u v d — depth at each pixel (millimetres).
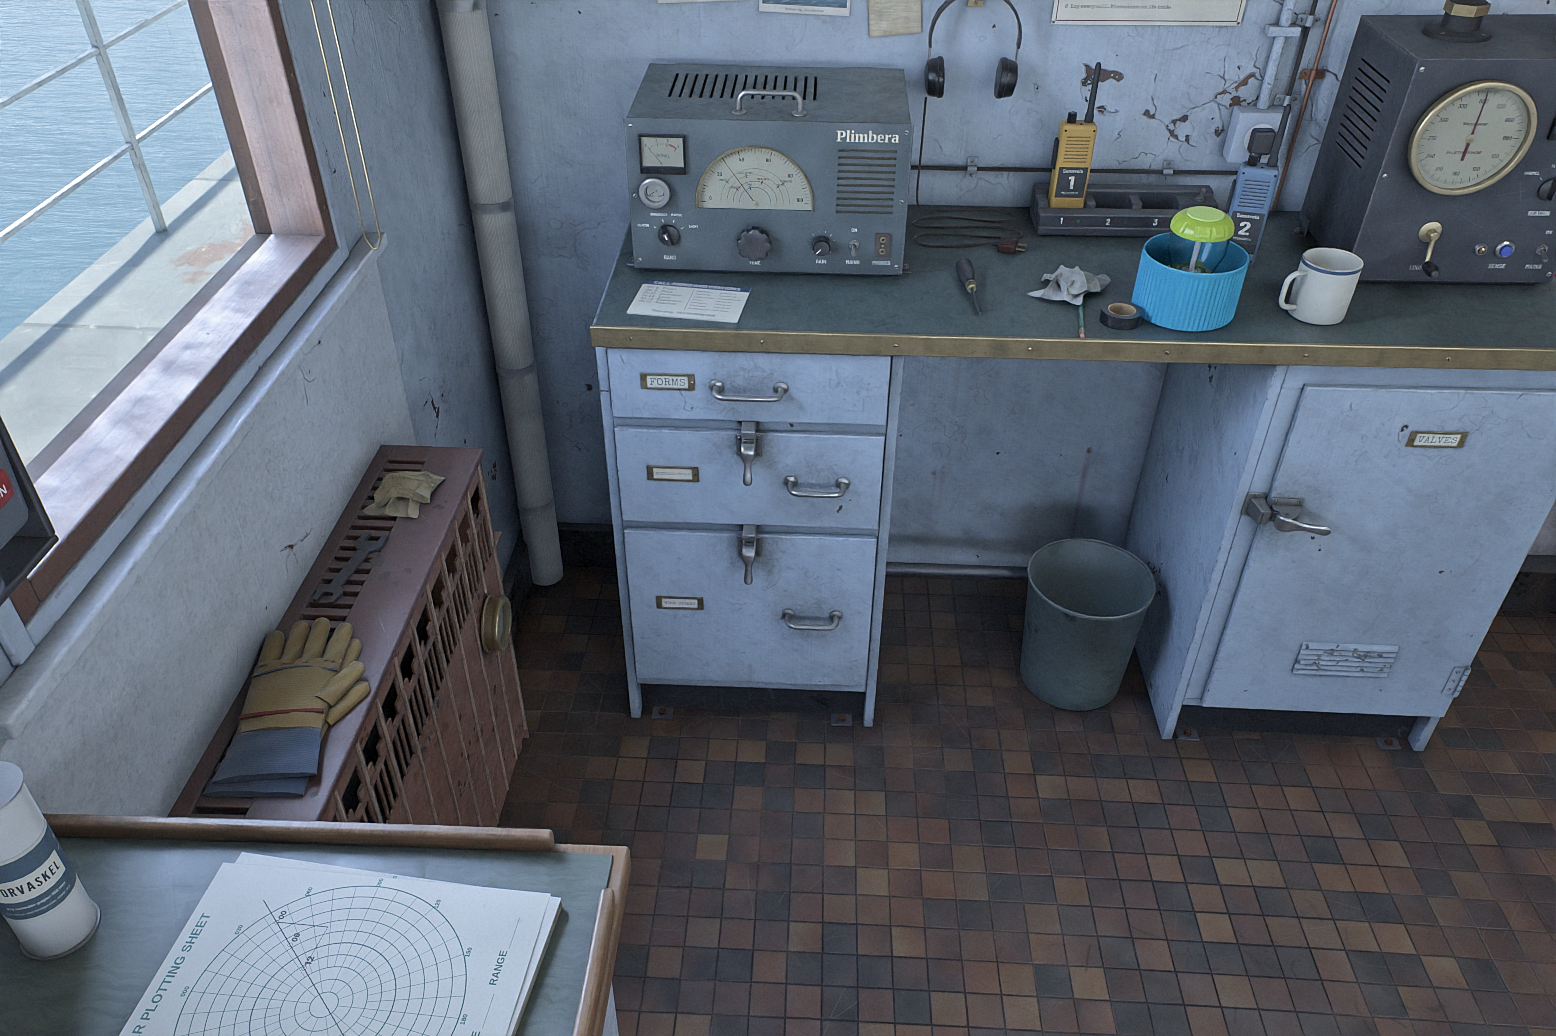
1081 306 1787
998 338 1717
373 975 849
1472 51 1686
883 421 1827
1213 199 2007
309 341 1414
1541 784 2174
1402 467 1836
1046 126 2026
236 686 1311
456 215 2059
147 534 1101
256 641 1354
